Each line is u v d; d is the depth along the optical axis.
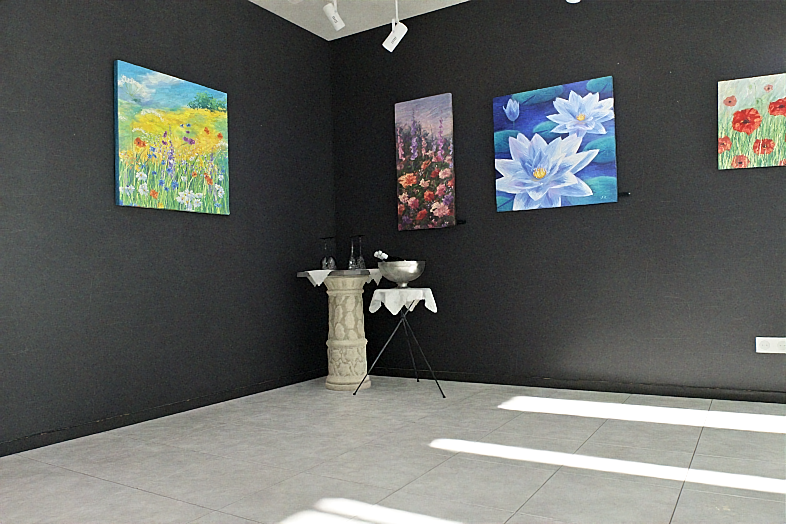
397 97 4.521
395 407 3.480
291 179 4.419
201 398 3.624
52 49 2.922
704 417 2.995
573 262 3.826
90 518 1.934
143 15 3.377
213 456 2.604
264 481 2.264
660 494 1.998
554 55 3.887
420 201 4.372
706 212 3.420
